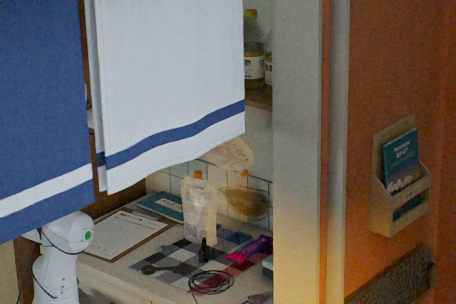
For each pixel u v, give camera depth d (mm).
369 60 2349
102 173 2008
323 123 2259
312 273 2386
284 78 2265
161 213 3326
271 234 3195
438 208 2795
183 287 2901
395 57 2436
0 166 1780
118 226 3254
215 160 2992
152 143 2078
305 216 2347
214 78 2175
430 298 2884
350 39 2268
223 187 3284
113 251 3099
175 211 3321
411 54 2492
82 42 3162
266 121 3098
